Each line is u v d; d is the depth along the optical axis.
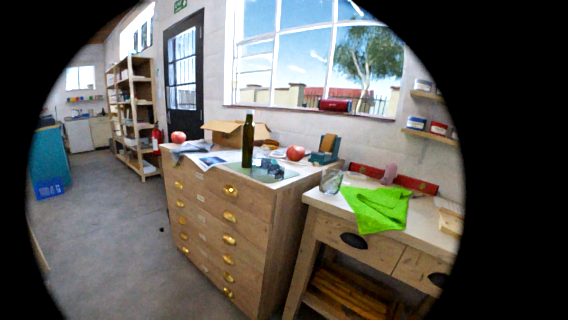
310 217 0.781
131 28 3.013
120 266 1.395
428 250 0.478
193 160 0.923
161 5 2.007
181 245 1.452
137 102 2.515
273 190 0.644
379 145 0.964
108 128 4.837
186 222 1.262
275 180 0.709
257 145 1.294
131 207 2.221
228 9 1.399
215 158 0.954
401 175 0.886
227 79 1.653
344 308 0.941
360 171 1.035
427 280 0.501
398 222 0.562
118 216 2.026
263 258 0.794
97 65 4.453
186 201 1.175
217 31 1.526
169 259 1.513
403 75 0.848
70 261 1.365
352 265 1.249
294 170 0.845
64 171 2.586
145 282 1.288
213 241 1.066
